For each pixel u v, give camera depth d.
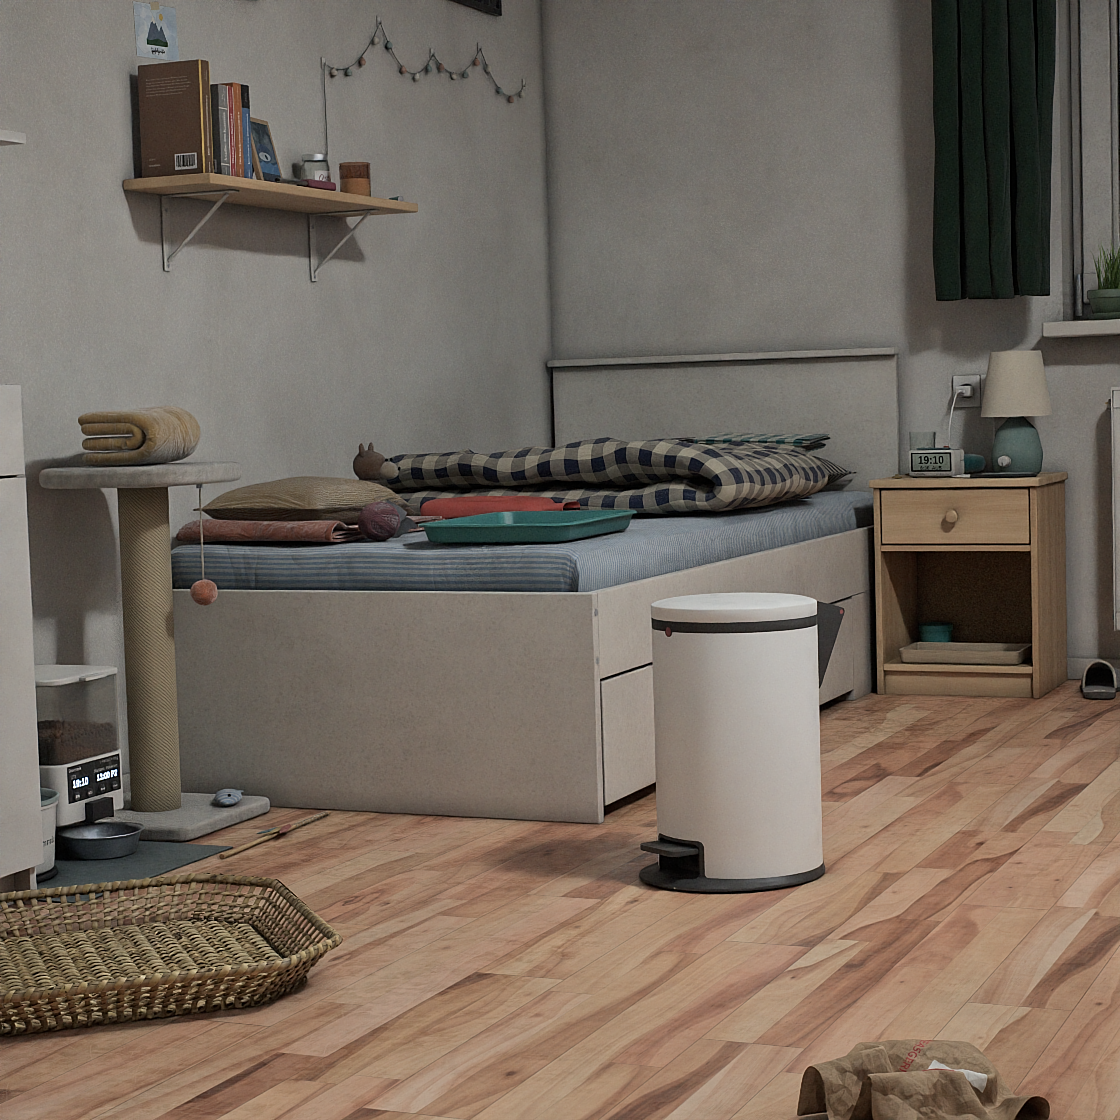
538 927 3.171
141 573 3.987
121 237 4.287
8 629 3.340
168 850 3.789
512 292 5.926
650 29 5.977
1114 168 5.643
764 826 3.364
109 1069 2.548
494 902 3.337
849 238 5.801
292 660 4.146
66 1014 2.711
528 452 4.894
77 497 4.158
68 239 4.133
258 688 4.180
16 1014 2.682
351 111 5.120
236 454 4.667
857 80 5.761
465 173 5.666
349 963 2.999
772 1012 2.700
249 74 4.714
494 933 3.143
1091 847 3.602
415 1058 2.555
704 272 5.968
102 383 4.231
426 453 5.047
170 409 4.033
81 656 4.169
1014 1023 2.622
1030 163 5.361
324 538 4.178
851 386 5.785
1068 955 2.926
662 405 6.000
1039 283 5.394
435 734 4.037
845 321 5.822
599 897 3.349
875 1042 2.381
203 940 3.120
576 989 2.832
